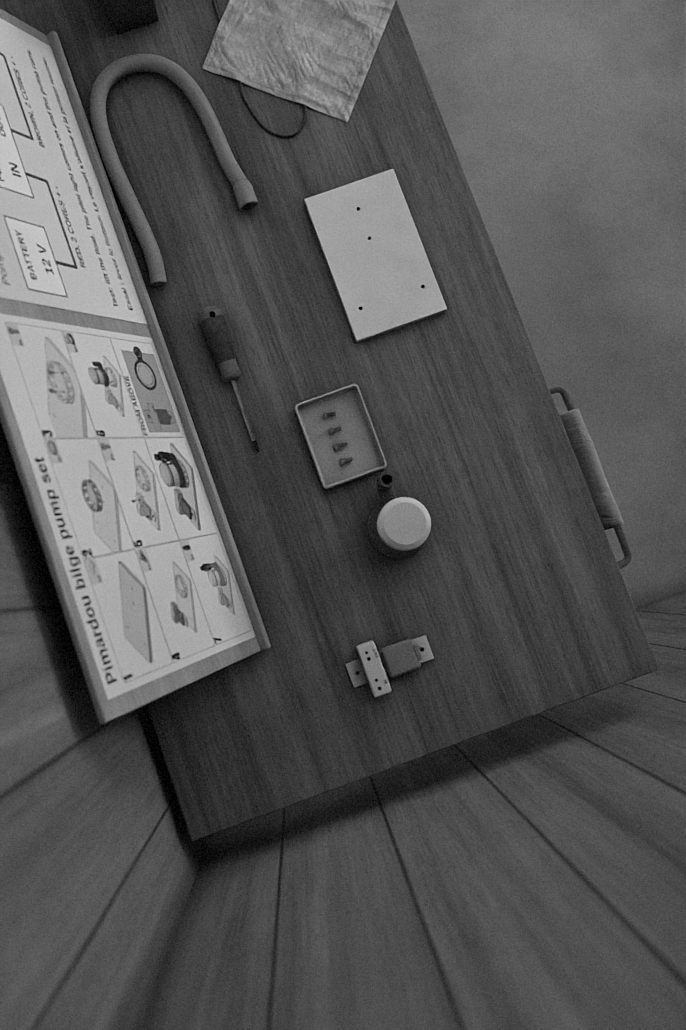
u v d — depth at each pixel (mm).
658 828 776
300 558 1151
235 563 1133
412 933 743
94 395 1013
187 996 780
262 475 1162
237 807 1119
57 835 716
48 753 762
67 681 889
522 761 1130
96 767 884
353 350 1179
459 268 1190
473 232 1195
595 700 1308
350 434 1164
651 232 2107
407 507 1067
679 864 694
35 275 997
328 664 1137
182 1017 741
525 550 1152
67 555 881
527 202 2114
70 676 905
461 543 1153
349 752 1126
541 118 2136
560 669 1136
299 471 1162
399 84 1216
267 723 1130
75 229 1099
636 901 660
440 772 1219
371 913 817
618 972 575
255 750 1126
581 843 804
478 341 1180
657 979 552
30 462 883
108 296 1110
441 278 1189
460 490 1160
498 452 1165
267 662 1138
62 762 789
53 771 759
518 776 1073
